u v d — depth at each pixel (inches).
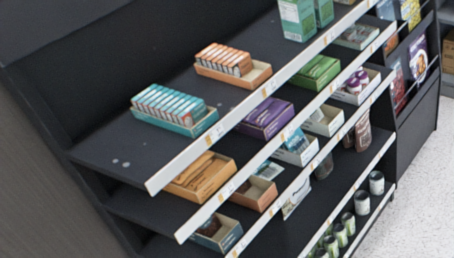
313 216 74.08
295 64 51.35
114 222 47.84
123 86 44.51
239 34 54.44
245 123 52.64
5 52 33.76
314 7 54.11
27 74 36.58
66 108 40.28
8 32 33.51
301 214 74.27
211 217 52.88
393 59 85.08
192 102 42.55
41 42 35.70
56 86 38.89
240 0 54.49
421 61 100.11
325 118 68.65
